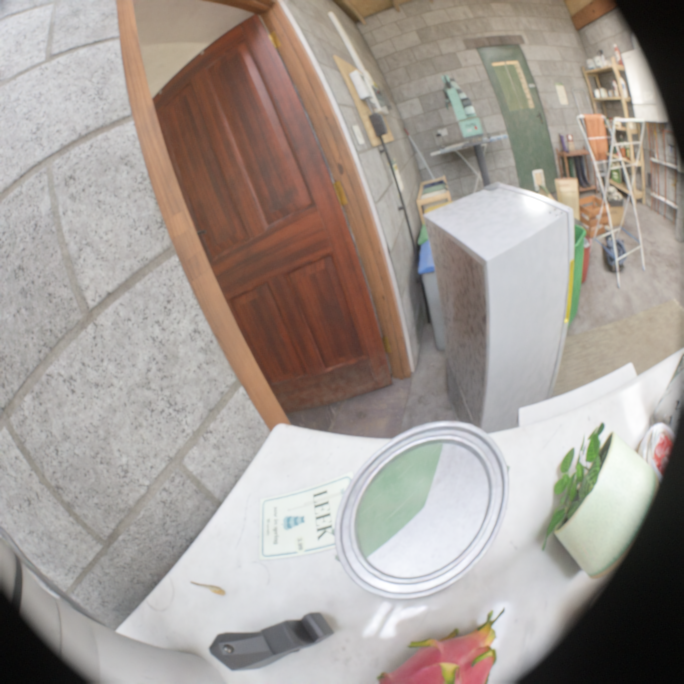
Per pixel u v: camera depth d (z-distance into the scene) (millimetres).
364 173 1099
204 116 1060
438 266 855
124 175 284
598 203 768
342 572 142
